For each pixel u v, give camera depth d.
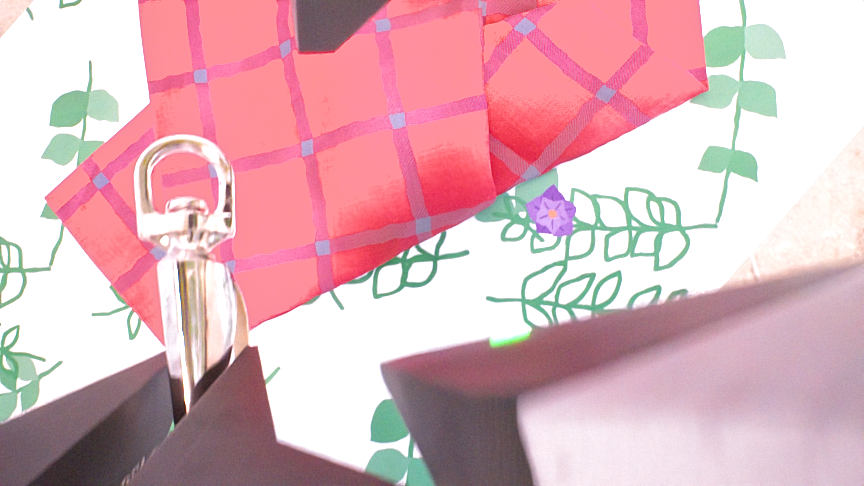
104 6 0.342
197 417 0.096
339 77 0.301
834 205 0.287
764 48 0.297
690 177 0.296
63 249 0.332
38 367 0.327
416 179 0.293
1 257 0.336
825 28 0.294
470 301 0.303
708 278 0.290
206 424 0.094
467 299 0.303
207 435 0.091
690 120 0.298
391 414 0.303
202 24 0.332
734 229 0.291
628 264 0.295
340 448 0.304
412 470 0.299
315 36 0.089
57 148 0.338
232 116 0.324
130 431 0.104
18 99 0.344
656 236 0.295
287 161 0.318
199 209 0.125
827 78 0.292
